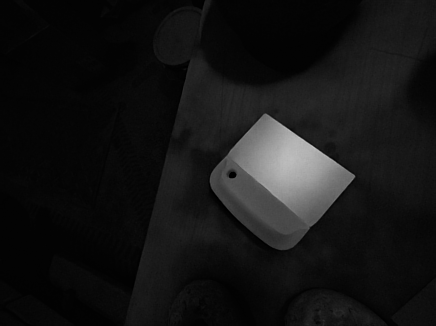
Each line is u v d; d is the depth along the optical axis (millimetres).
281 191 172
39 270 1364
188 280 199
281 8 131
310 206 165
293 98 189
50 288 1310
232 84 212
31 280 1376
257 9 137
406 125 158
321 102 181
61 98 1536
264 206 163
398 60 166
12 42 1105
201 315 165
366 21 178
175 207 214
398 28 169
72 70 1294
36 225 1435
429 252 144
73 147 1413
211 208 201
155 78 1263
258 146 188
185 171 216
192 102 225
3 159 1663
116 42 1423
